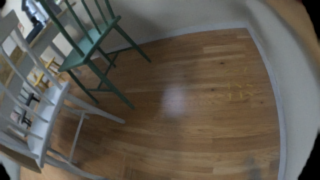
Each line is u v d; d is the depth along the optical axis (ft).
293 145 0.695
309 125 0.444
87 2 2.973
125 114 2.716
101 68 4.383
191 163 1.636
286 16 0.224
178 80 2.637
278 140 1.106
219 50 2.606
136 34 3.875
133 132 2.378
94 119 3.049
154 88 2.789
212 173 1.405
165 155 1.879
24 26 3.719
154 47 3.678
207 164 1.522
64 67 2.007
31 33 1.724
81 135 2.928
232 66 2.241
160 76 2.914
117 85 3.399
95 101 3.172
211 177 1.373
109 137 2.534
